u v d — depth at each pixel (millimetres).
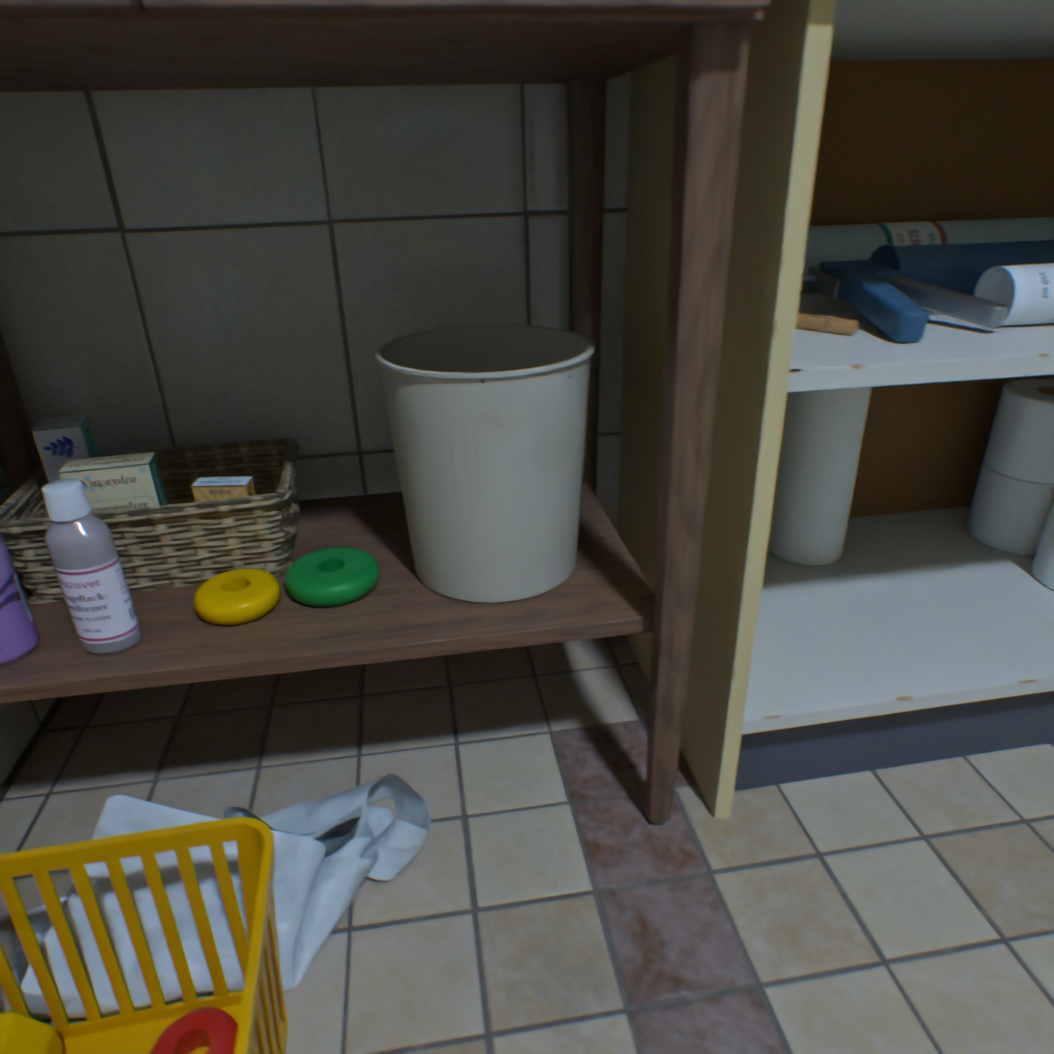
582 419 629
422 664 944
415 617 640
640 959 587
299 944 586
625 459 906
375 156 749
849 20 540
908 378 538
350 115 730
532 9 385
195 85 660
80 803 748
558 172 781
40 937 613
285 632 624
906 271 685
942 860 662
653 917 620
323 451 874
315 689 904
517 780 763
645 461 826
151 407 822
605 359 878
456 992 568
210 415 836
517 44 479
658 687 630
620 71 645
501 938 607
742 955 588
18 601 589
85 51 459
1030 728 770
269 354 817
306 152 738
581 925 615
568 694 883
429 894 646
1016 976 566
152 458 681
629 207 793
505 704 870
